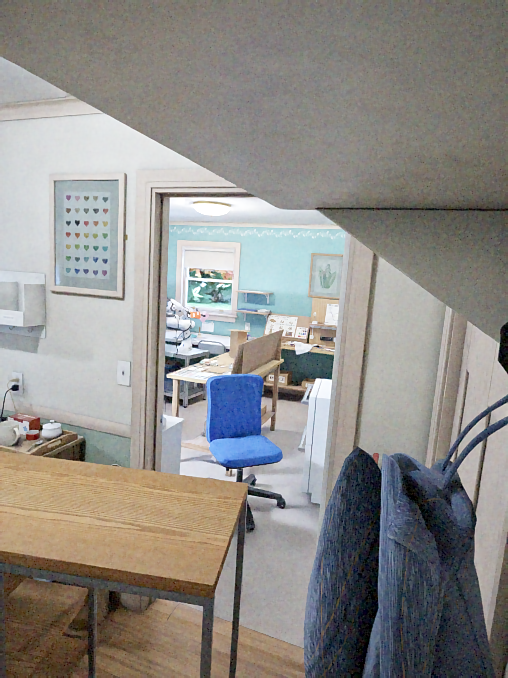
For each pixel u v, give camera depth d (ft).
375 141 0.531
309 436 10.398
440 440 3.907
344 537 0.959
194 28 0.308
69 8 0.293
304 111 0.449
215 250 20.749
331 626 0.949
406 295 5.023
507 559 1.163
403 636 0.737
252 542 8.987
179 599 3.290
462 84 0.366
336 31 0.300
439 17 0.277
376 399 5.289
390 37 0.303
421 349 5.037
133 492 4.479
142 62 0.364
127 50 0.346
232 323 20.955
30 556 3.434
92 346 6.719
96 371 6.751
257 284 20.264
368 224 1.024
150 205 6.034
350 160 0.623
